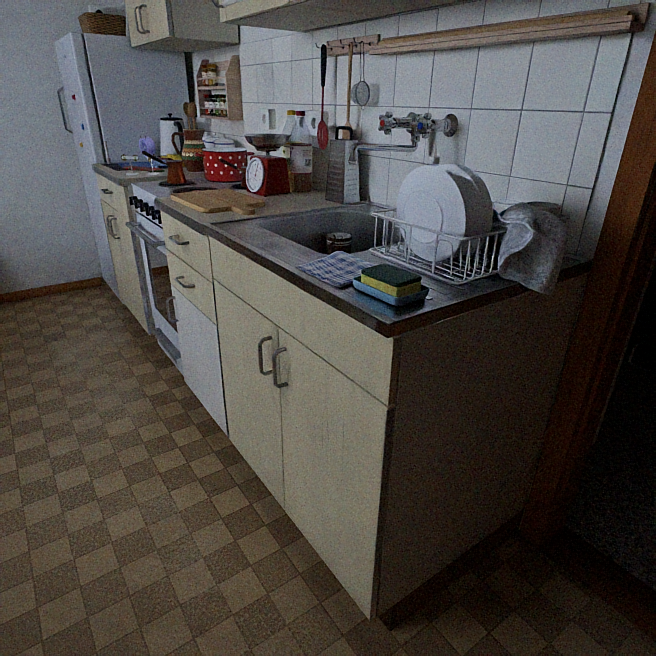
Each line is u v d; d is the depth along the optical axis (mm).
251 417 1389
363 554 1013
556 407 1205
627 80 914
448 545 1160
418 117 1221
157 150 2607
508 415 1088
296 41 1742
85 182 2840
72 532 1394
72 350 2394
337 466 1014
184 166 2313
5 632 1131
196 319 1607
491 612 1196
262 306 1133
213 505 1496
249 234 1209
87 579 1259
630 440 1823
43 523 1421
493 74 1133
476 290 873
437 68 1261
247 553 1339
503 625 1167
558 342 1100
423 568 1125
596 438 1687
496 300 879
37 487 1552
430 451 942
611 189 985
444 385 883
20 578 1258
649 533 1427
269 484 1401
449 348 847
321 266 961
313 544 1232
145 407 1963
